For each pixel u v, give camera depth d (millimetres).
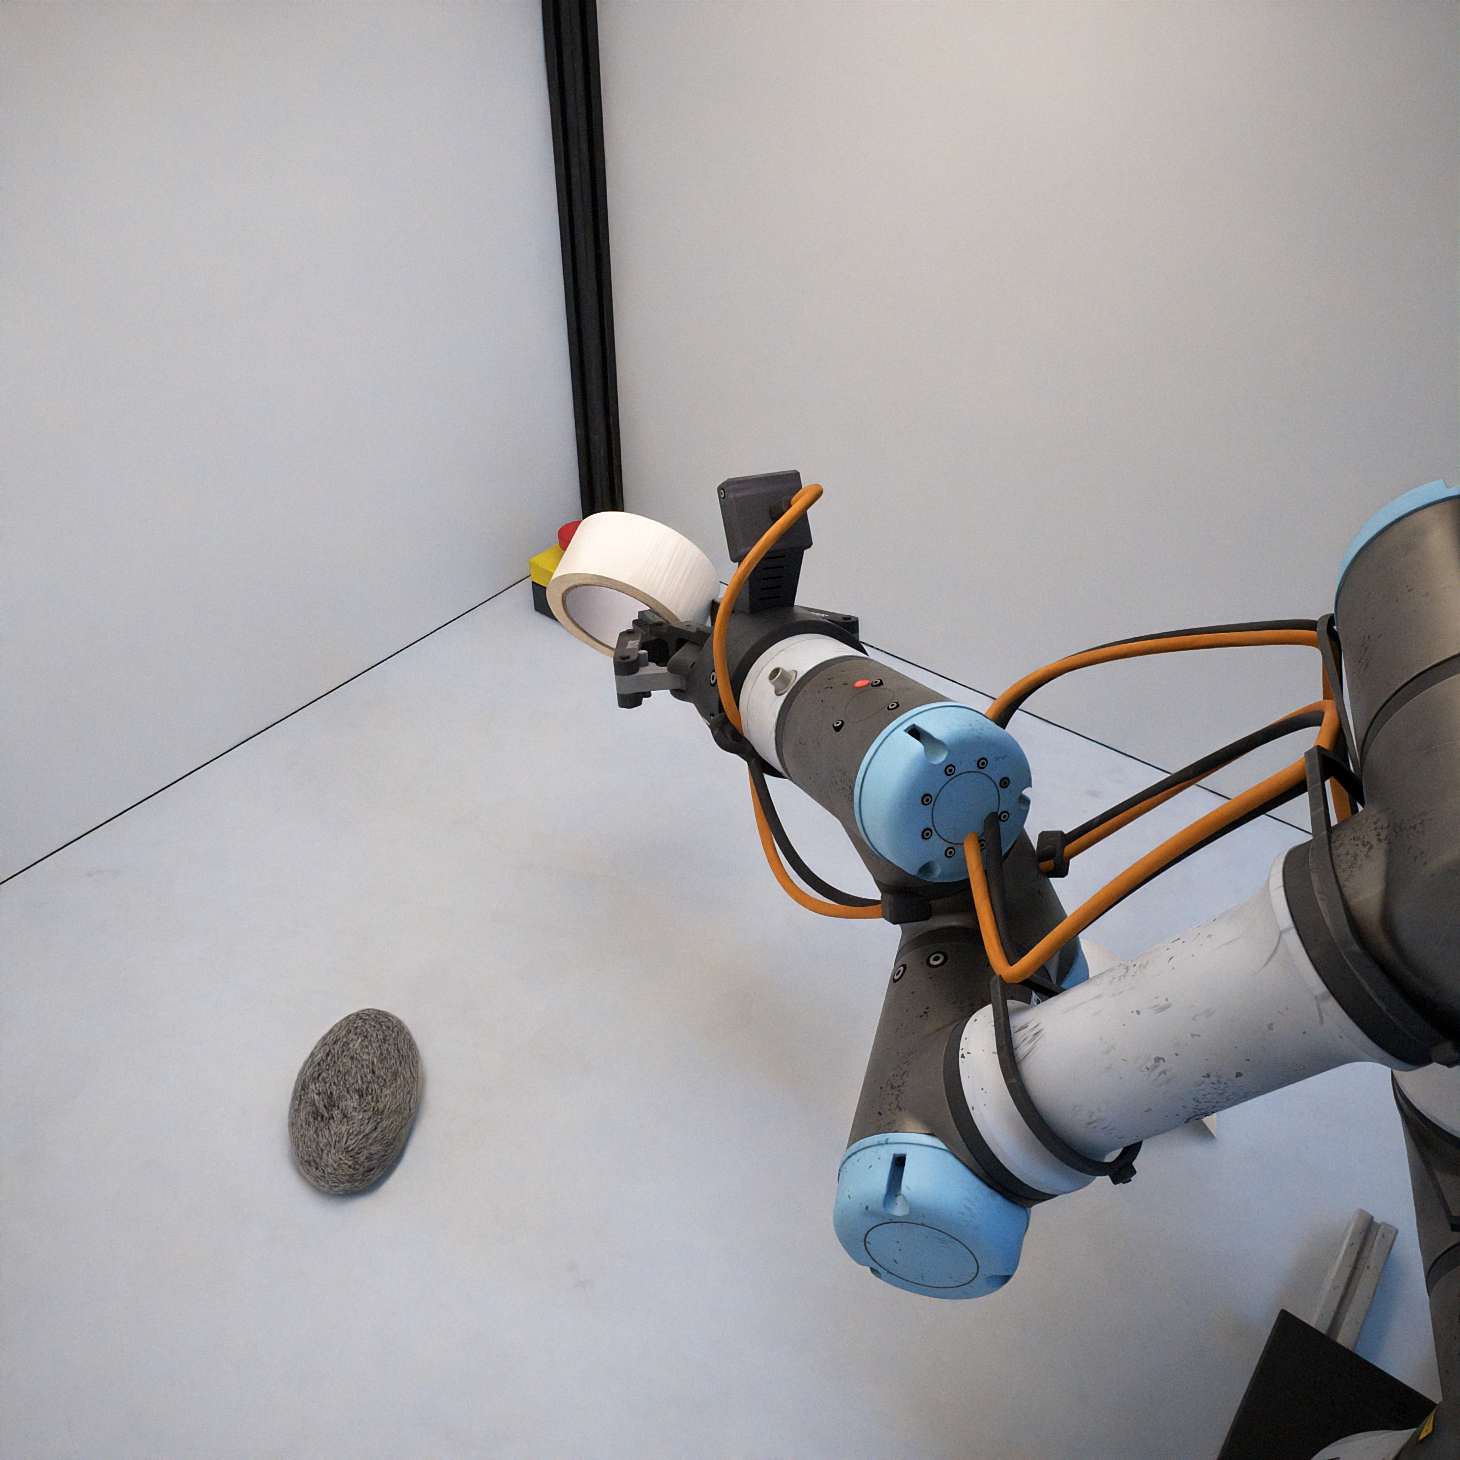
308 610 945
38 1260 622
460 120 878
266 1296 608
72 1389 573
